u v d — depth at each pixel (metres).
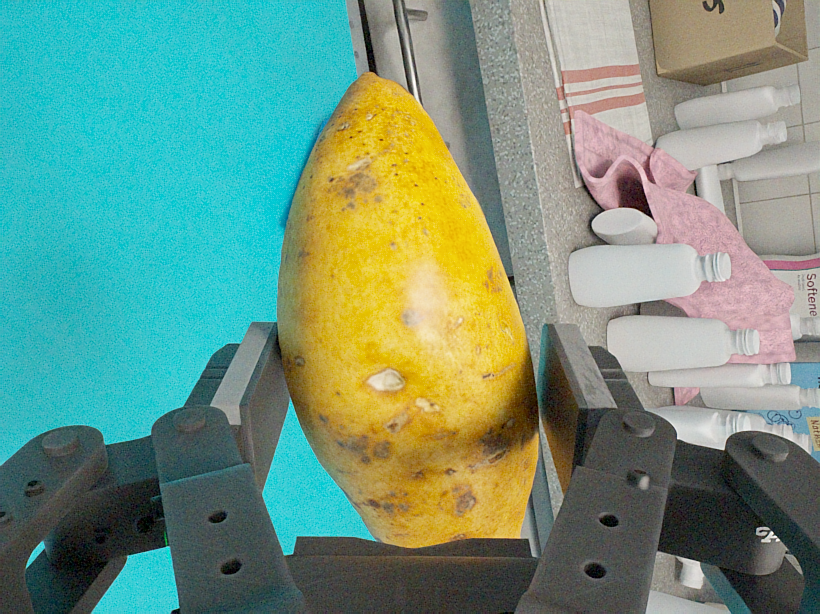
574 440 0.124
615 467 0.104
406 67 0.667
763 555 0.108
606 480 0.093
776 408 0.873
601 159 0.688
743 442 0.110
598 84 0.707
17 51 0.388
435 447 0.133
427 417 0.131
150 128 0.447
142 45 0.446
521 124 0.610
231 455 0.106
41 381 0.389
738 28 0.786
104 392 0.416
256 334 0.146
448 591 0.084
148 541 0.114
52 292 0.396
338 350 0.127
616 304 0.632
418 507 0.139
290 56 0.542
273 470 0.508
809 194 1.021
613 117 0.727
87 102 0.417
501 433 0.137
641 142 0.764
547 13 0.636
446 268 0.128
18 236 0.384
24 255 0.385
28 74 0.392
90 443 0.109
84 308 0.409
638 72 0.793
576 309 0.657
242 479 0.093
